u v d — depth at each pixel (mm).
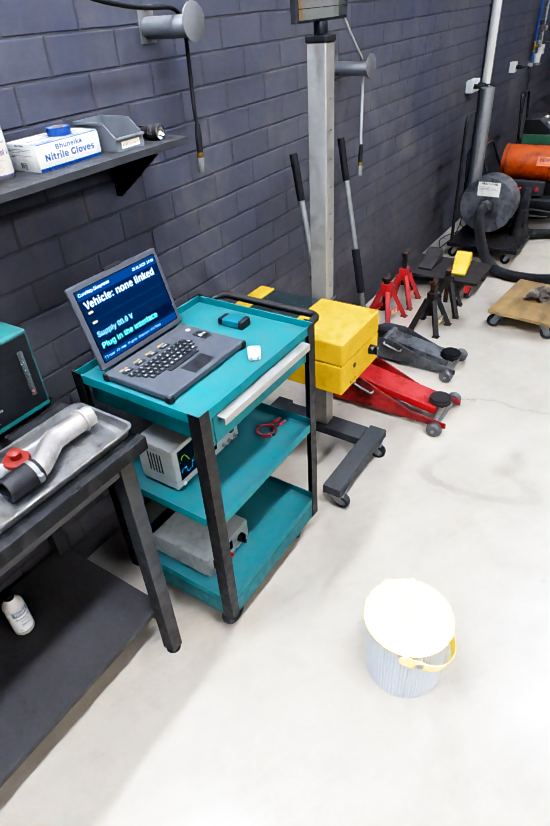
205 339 1654
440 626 1619
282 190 2648
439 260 4054
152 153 1615
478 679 1743
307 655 1843
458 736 1614
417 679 1640
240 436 1910
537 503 2313
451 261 4086
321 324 2056
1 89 1449
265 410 2022
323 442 2717
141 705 1745
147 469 1736
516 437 2656
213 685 1781
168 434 1682
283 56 2372
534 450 2574
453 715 1662
